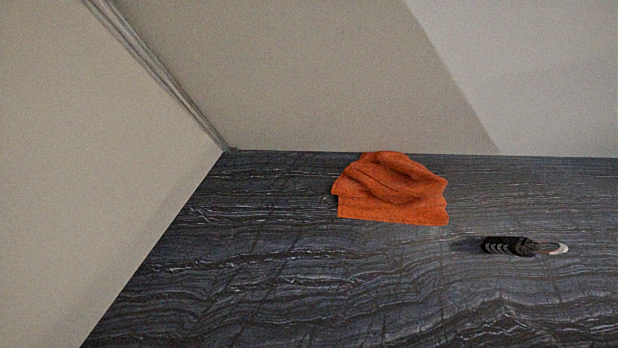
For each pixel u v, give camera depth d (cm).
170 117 27.3
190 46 21.1
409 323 19.7
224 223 29.0
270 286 22.1
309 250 25.9
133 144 21.7
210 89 27.4
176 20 18.5
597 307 21.5
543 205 34.6
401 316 20.2
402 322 19.7
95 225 18.2
